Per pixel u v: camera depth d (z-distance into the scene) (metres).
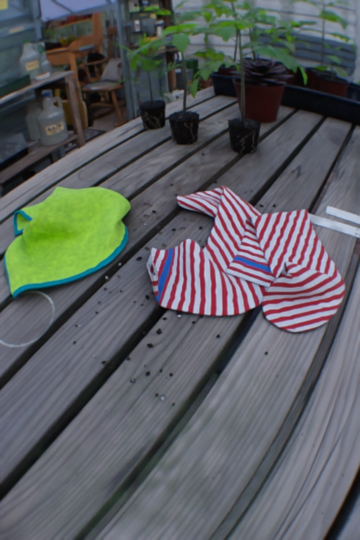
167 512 0.171
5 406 0.226
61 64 2.751
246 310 0.281
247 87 0.543
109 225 0.345
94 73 2.951
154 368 0.251
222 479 0.186
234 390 0.233
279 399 0.225
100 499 0.178
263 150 0.504
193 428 0.215
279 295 0.275
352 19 2.354
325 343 0.865
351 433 0.197
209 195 0.405
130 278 0.319
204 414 0.222
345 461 0.183
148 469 0.661
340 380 0.229
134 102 2.614
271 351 0.254
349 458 0.183
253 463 0.192
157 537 0.158
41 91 1.668
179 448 0.205
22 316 0.292
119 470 0.194
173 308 0.287
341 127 0.599
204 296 0.286
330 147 0.518
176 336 0.271
